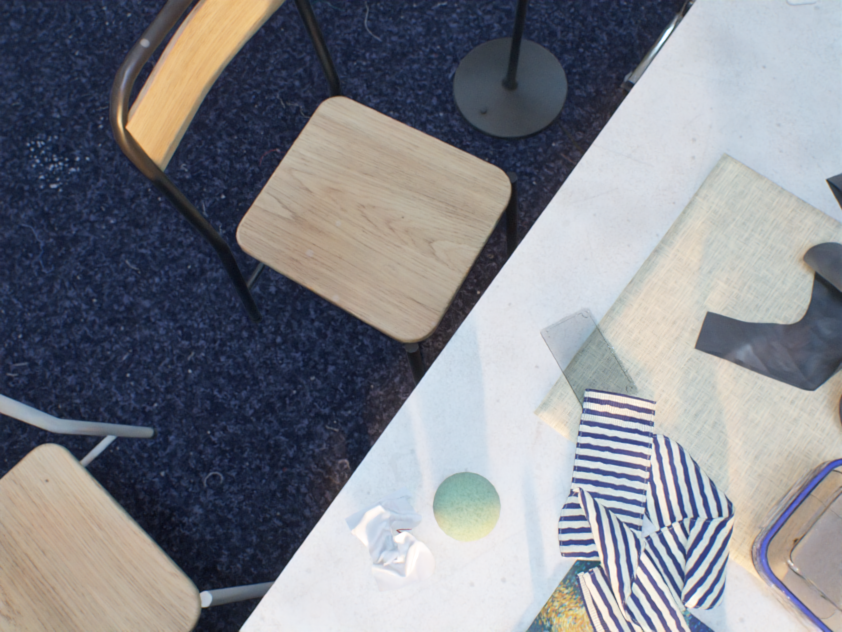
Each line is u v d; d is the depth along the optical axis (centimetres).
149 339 166.6
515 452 79.9
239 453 158.9
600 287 84.6
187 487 157.3
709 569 73.9
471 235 121.9
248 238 123.1
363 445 158.4
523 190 173.5
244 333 166.2
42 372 165.4
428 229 122.5
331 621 75.8
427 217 123.1
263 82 184.0
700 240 85.6
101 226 174.7
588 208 87.4
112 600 108.1
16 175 179.2
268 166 177.5
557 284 84.9
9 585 109.2
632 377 81.5
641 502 77.6
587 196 87.8
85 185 177.8
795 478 78.0
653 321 83.2
